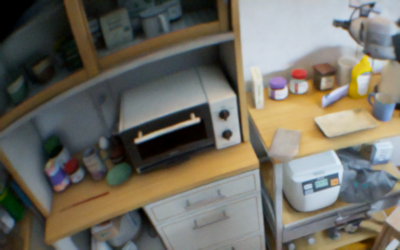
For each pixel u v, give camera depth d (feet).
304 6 3.125
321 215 4.718
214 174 3.294
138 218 4.266
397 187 5.026
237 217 4.060
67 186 3.231
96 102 3.086
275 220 4.448
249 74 3.813
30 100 1.863
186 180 3.258
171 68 3.228
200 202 3.405
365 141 3.614
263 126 3.652
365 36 1.835
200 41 2.256
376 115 3.715
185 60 3.214
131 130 2.688
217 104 2.874
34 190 2.731
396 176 5.137
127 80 3.084
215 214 3.836
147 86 3.020
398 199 5.188
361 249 6.207
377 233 6.098
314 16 3.297
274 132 3.603
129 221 4.001
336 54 3.948
